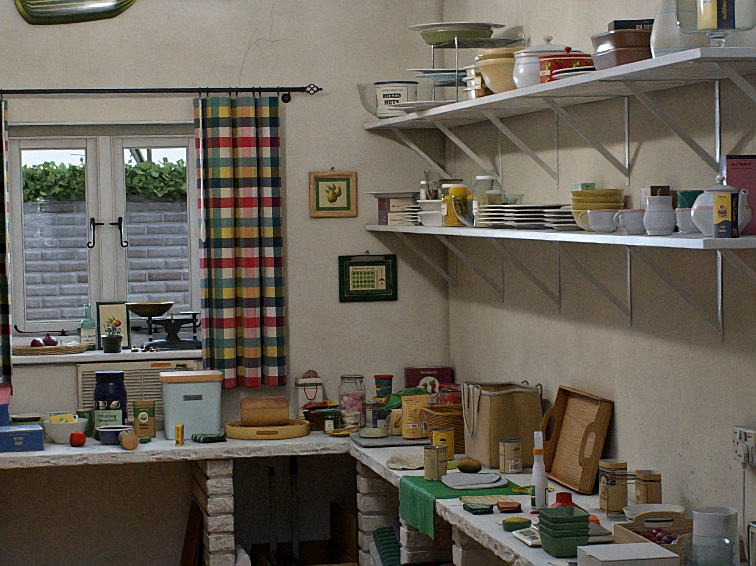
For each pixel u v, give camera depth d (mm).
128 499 7900
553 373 6619
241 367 7936
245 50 7925
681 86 5317
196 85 7891
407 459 6627
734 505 5020
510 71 6141
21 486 7813
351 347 8061
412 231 7162
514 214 5944
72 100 7794
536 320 6808
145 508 7916
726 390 5053
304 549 7927
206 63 7895
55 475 7838
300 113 7980
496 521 5505
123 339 8048
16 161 8004
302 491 8043
